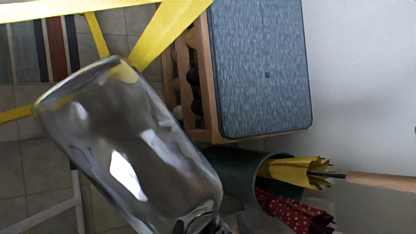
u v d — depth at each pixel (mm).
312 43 825
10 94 860
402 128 618
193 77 835
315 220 646
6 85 856
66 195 923
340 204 793
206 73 656
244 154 870
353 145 735
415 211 611
